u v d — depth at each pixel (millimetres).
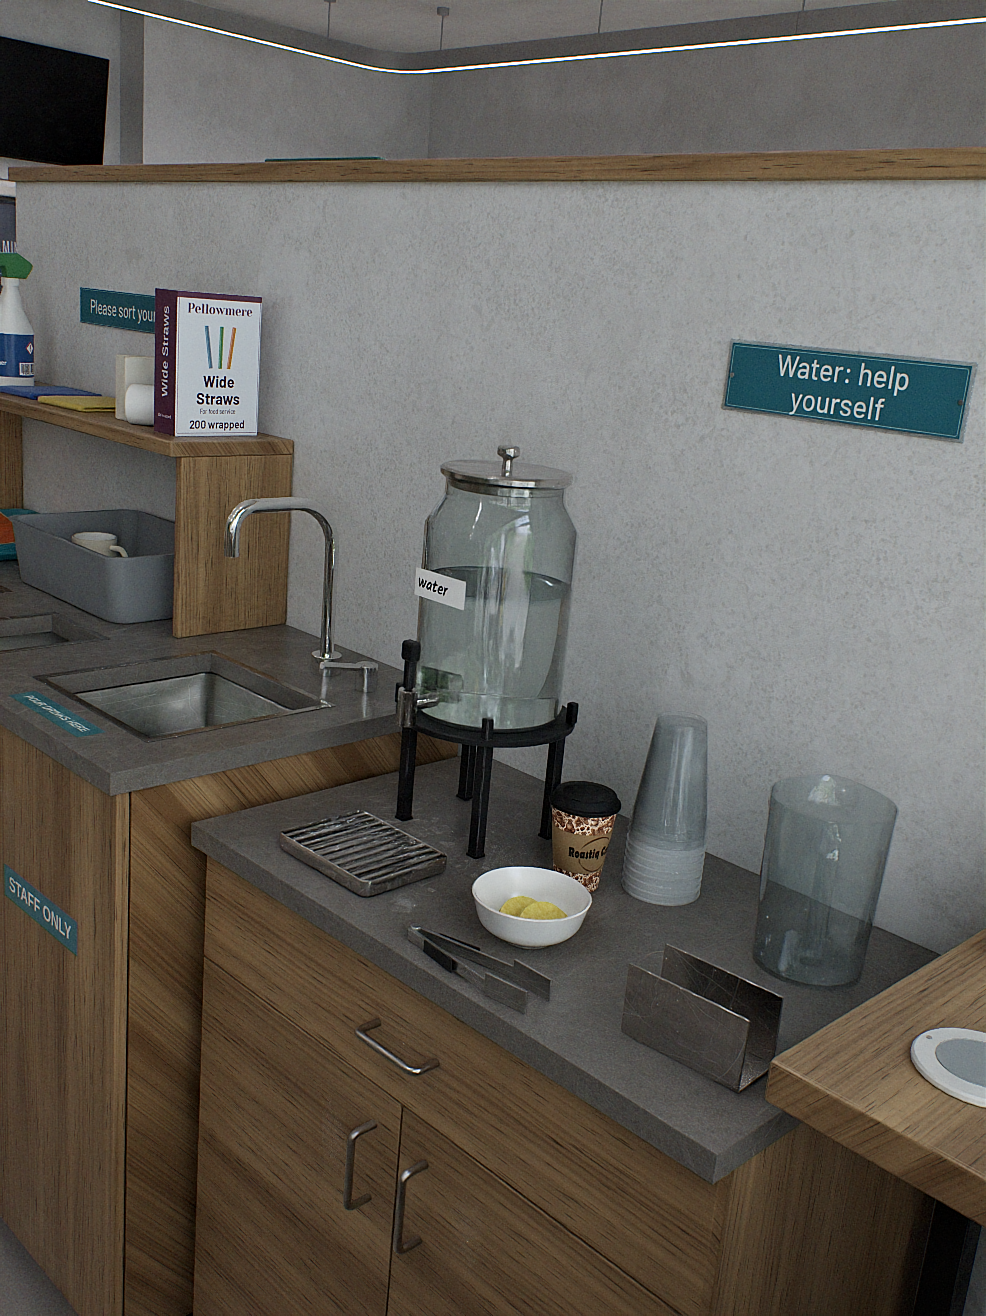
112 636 2091
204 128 7083
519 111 7589
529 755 1866
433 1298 1395
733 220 1506
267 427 2230
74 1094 1764
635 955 1368
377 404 2011
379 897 1447
